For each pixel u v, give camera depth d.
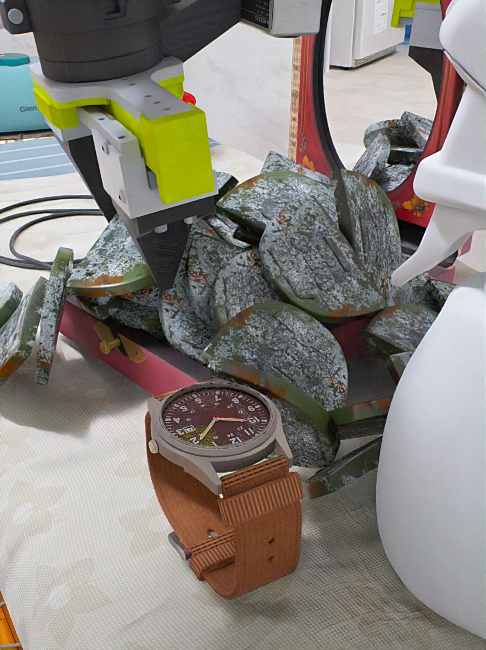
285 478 0.260
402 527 0.267
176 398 0.288
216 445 0.265
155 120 0.285
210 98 0.964
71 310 0.434
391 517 0.272
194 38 0.355
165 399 0.284
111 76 0.331
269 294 0.386
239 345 0.359
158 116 0.288
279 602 0.296
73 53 0.326
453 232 0.235
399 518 0.267
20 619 0.314
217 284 0.378
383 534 0.283
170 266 0.372
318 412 0.300
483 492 0.236
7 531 0.337
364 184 0.418
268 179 0.432
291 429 0.314
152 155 0.293
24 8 0.319
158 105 0.299
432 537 0.257
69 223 0.625
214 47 0.925
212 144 0.833
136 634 0.279
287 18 0.336
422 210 0.480
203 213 0.332
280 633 0.284
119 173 0.310
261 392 0.300
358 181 0.414
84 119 0.343
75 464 0.361
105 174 0.334
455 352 0.233
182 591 0.299
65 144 0.410
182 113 0.288
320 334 0.377
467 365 0.229
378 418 0.313
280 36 0.340
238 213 0.417
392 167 0.492
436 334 0.244
